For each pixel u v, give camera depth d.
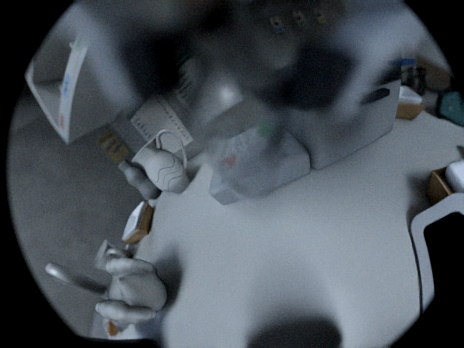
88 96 0.116
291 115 0.122
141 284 0.062
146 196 0.333
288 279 0.073
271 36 0.209
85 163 0.627
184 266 0.127
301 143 0.133
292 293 0.062
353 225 0.074
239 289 0.083
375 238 0.053
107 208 0.749
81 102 0.107
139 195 1.198
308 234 0.095
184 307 0.077
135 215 0.281
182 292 0.095
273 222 0.126
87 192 0.590
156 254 0.166
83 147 0.620
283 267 0.084
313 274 0.066
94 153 0.747
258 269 0.093
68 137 0.122
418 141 0.053
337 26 0.145
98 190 0.713
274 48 0.234
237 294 0.079
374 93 0.057
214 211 0.187
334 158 0.118
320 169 0.141
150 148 0.216
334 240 0.077
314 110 0.084
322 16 0.125
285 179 0.137
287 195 0.143
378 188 0.076
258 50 0.240
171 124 0.375
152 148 0.221
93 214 0.583
